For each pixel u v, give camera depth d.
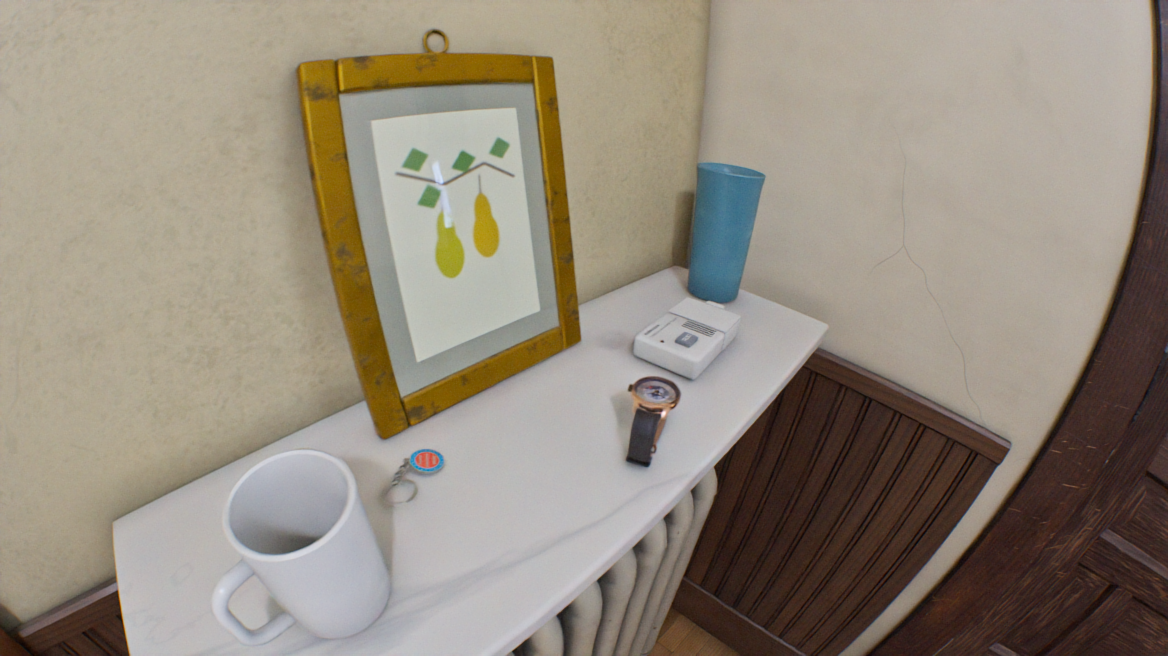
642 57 0.536
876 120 0.496
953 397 0.539
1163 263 0.217
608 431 0.422
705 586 1.082
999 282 0.441
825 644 0.844
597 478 0.373
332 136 0.298
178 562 0.256
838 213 0.592
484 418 0.433
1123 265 0.281
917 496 0.612
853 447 0.683
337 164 0.308
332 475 0.255
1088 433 0.357
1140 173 0.221
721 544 0.991
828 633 0.829
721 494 0.941
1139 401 0.280
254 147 0.282
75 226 0.195
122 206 0.220
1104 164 0.265
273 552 0.247
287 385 0.381
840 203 0.584
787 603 0.896
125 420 0.268
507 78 0.391
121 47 0.169
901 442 0.614
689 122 0.667
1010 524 0.478
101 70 0.165
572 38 0.448
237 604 0.241
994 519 0.510
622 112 0.554
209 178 0.265
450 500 0.346
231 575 0.183
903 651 0.677
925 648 0.635
